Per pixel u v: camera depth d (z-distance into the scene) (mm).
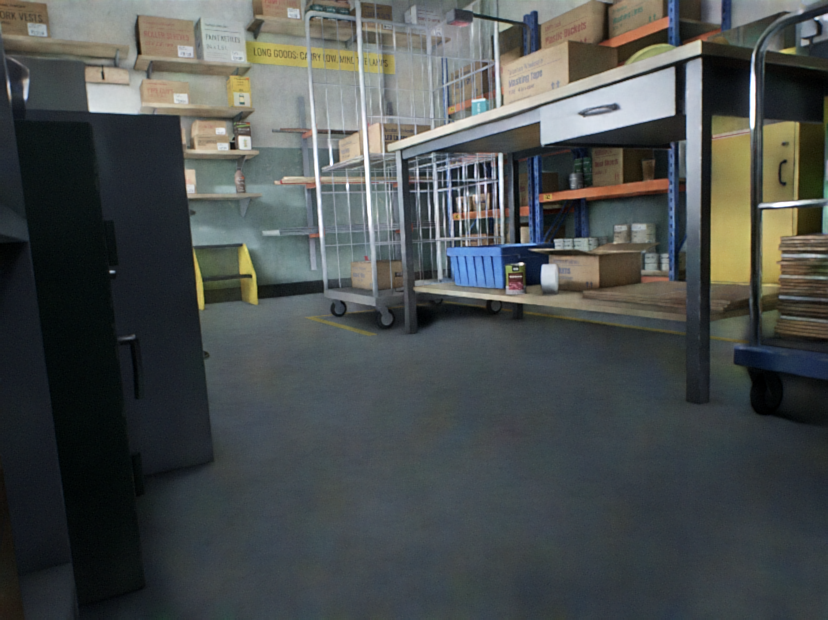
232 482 1216
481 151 2984
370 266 3386
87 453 803
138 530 842
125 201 1212
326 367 2246
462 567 864
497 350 2389
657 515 986
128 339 1113
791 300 1433
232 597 822
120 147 1199
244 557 924
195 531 1016
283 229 4881
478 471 1204
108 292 798
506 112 2046
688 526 945
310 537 975
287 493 1149
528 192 4751
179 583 863
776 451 1224
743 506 1001
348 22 4911
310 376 2113
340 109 5243
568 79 1881
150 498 1160
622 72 1615
